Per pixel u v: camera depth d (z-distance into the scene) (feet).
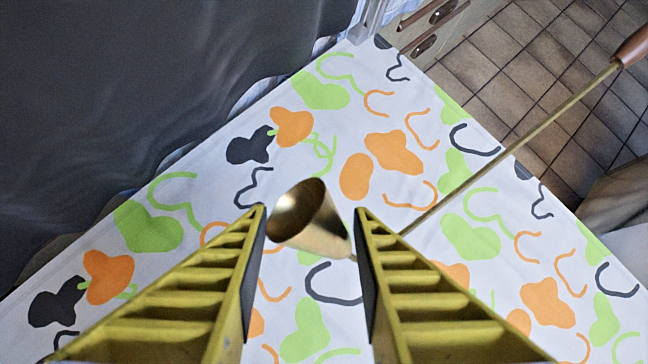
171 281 0.341
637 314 1.260
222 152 1.249
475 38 5.151
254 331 1.077
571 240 1.322
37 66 0.593
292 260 1.162
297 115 1.336
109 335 0.273
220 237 0.415
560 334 1.197
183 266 0.356
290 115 1.332
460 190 0.526
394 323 0.287
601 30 5.683
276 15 1.083
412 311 0.322
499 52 5.129
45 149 0.783
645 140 5.017
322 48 1.678
